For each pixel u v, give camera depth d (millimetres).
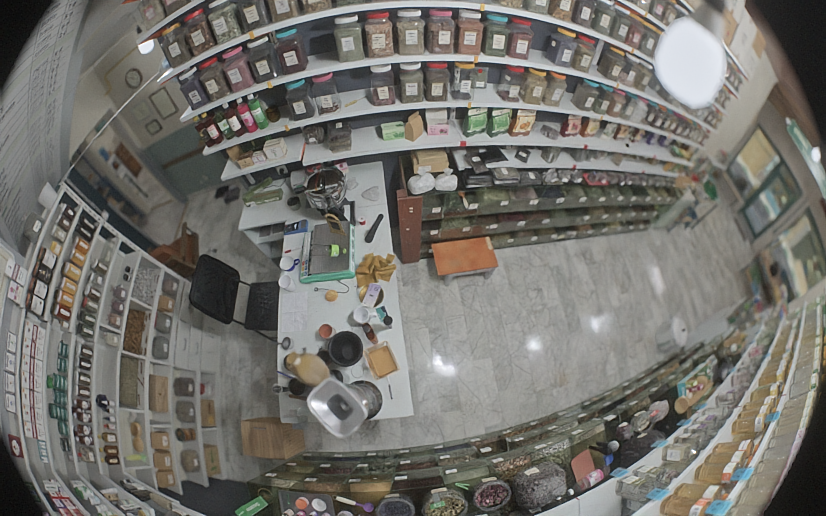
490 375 2094
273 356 2218
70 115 583
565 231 2630
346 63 973
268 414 1966
